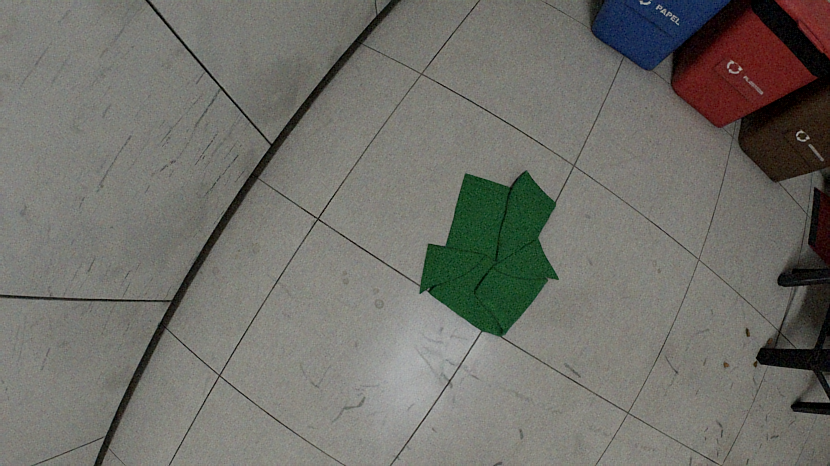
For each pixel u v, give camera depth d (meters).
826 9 0.428
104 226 0.433
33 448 0.408
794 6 0.427
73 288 0.418
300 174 0.873
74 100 0.297
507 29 0.941
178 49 0.397
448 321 0.812
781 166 0.785
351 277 0.831
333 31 0.699
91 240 0.419
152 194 0.501
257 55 0.547
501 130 0.887
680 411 0.757
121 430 0.761
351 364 0.798
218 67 0.484
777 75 0.589
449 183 0.865
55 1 0.214
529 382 0.785
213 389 0.787
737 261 0.821
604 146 0.879
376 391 0.787
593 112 0.896
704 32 0.772
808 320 0.779
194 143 0.533
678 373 0.775
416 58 0.924
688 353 0.783
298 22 0.584
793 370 0.754
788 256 0.818
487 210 0.849
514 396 0.780
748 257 0.822
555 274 0.822
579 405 0.771
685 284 0.814
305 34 0.625
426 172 0.870
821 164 0.647
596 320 0.806
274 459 0.757
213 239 0.849
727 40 0.637
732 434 0.734
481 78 0.912
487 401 0.779
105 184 0.401
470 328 0.809
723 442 0.731
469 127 0.889
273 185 0.869
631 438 0.751
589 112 0.896
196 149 0.546
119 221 0.459
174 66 0.408
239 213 0.859
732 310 0.798
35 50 0.223
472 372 0.792
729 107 0.790
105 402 0.603
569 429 0.762
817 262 0.811
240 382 0.790
